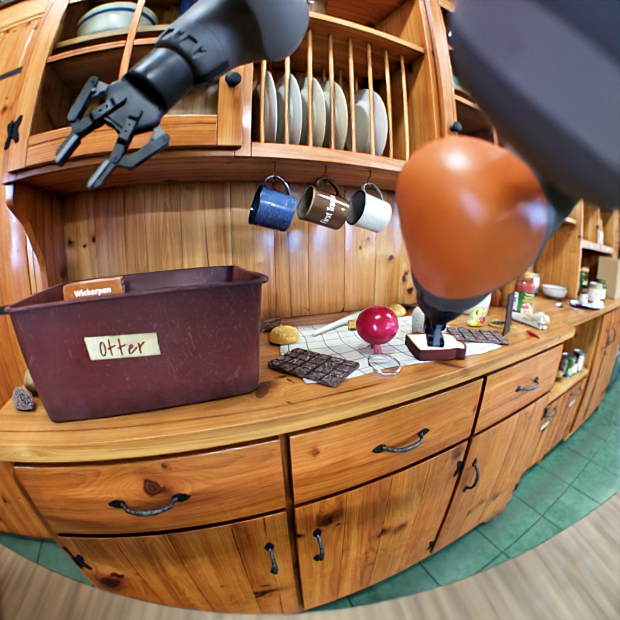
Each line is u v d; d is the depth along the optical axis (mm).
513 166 172
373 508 586
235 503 444
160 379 405
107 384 368
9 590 93
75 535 341
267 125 590
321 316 965
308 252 925
